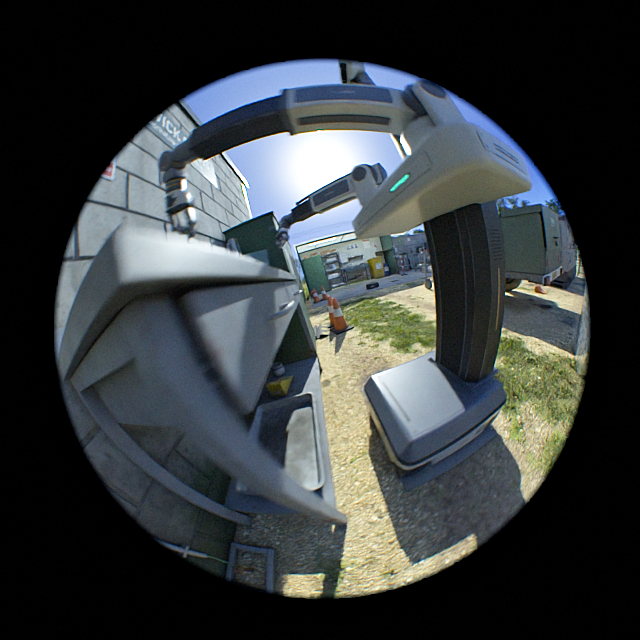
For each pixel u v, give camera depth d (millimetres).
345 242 7076
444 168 123
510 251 853
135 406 130
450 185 156
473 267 319
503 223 796
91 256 139
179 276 84
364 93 96
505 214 717
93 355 65
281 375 1183
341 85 89
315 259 6824
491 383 394
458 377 488
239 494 371
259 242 1113
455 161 103
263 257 512
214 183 940
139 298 67
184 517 177
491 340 361
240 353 170
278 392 899
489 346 367
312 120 159
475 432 366
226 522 289
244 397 148
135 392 122
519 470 175
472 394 406
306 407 789
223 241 1089
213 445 104
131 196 232
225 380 135
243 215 1689
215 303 145
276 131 185
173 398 85
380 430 572
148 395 124
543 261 519
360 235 548
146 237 53
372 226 434
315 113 141
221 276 146
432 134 97
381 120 145
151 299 78
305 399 839
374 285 4666
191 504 233
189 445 377
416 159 154
